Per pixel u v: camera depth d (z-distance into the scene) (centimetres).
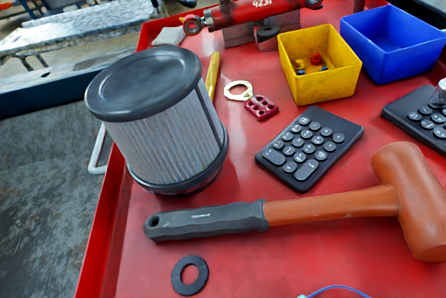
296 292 25.8
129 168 34.8
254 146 39.8
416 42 45.0
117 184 38.8
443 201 23.9
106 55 73.6
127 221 35.0
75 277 47.5
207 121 30.6
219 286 27.5
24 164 72.1
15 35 130.6
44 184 65.4
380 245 27.2
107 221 34.0
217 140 32.9
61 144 72.1
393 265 25.8
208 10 58.0
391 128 37.2
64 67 73.5
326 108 42.4
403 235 25.6
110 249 32.6
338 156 34.4
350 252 27.3
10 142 73.2
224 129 36.5
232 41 61.4
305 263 27.4
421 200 24.5
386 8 49.2
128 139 27.4
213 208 30.2
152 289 28.5
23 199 63.3
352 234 28.5
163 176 30.8
